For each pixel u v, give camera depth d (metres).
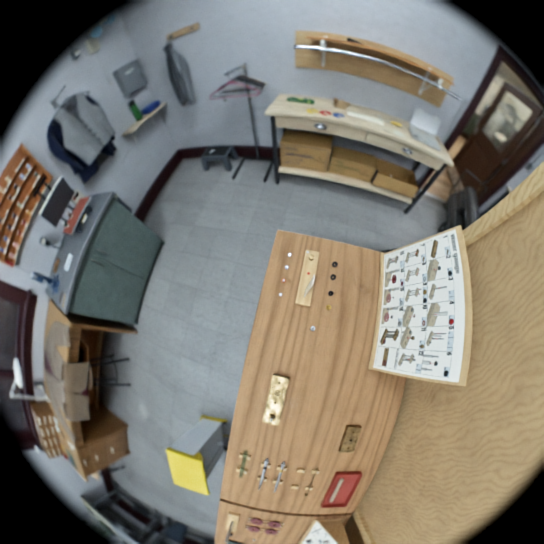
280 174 1.893
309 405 0.522
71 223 0.667
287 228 1.677
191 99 1.114
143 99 0.967
